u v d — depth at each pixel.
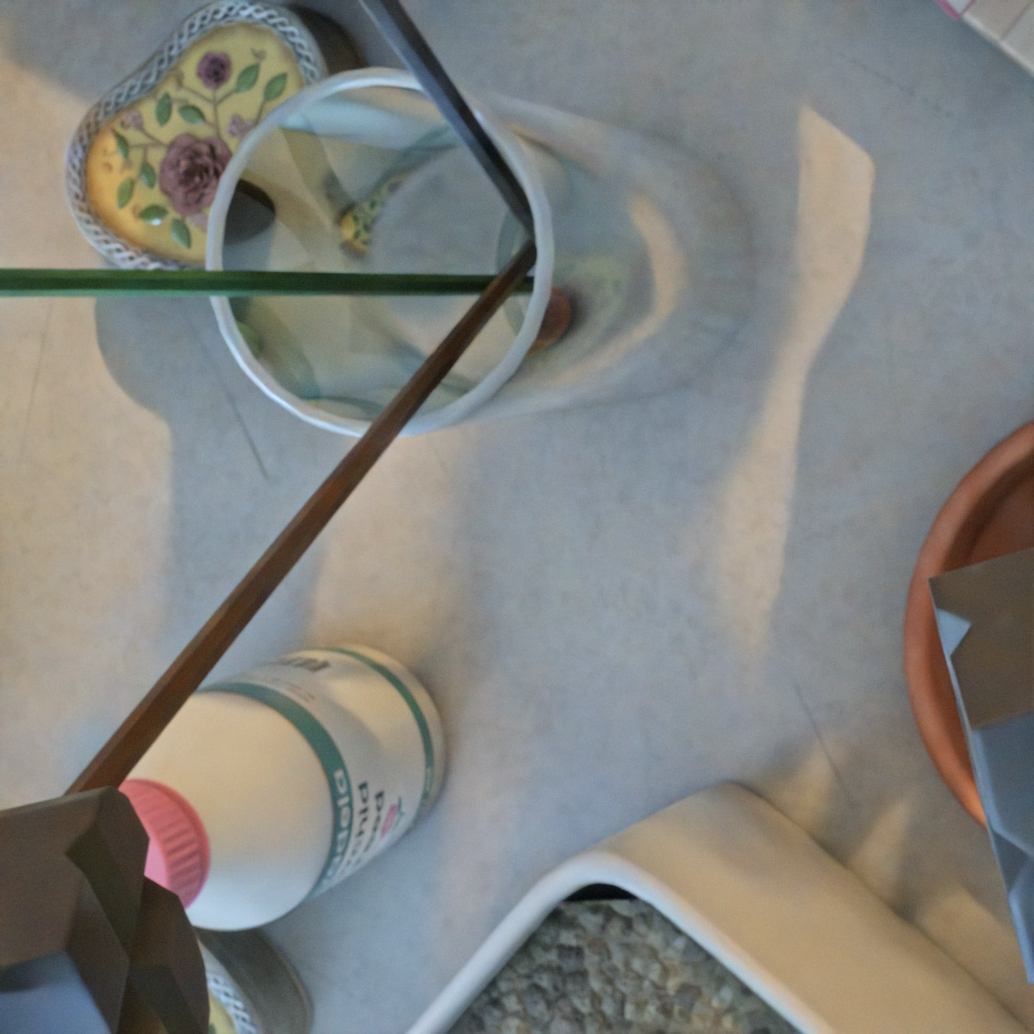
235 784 0.528
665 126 0.601
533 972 0.501
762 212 0.596
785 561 0.601
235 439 0.641
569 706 0.620
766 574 0.602
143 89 0.606
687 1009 0.491
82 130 0.612
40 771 0.666
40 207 0.653
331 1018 0.646
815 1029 0.474
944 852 0.595
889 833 0.598
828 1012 0.482
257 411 0.638
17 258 0.656
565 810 0.622
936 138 0.582
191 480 0.645
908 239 0.586
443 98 0.380
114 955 0.130
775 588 0.602
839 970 0.515
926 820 0.595
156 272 0.407
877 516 0.593
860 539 0.595
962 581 0.128
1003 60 0.576
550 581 0.619
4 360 0.659
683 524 0.608
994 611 0.124
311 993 0.647
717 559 0.606
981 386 0.584
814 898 0.552
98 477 0.653
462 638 0.627
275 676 0.575
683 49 0.598
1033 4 0.532
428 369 0.437
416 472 0.627
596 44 0.605
